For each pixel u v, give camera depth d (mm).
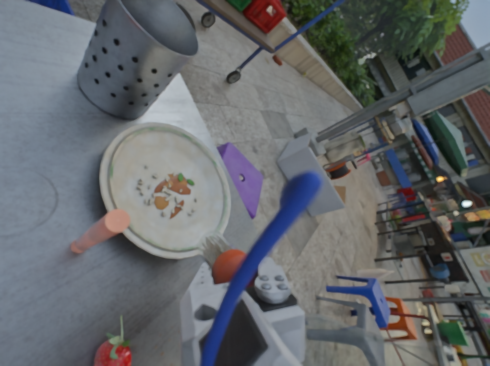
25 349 153
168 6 248
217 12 1050
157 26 266
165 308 231
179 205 282
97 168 236
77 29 285
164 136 302
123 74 225
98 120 258
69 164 218
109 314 195
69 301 179
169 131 307
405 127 3106
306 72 3995
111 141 235
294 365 69
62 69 250
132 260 226
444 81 1605
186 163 324
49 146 211
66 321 173
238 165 829
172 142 313
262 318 82
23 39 231
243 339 76
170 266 253
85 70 240
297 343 108
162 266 246
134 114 285
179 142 321
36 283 169
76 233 200
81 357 171
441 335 1398
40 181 195
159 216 259
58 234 190
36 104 217
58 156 213
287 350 81
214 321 63
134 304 212
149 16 256
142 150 274
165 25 264
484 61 1476
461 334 1338
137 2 239
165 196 275
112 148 232
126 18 187
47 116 220
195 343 89
